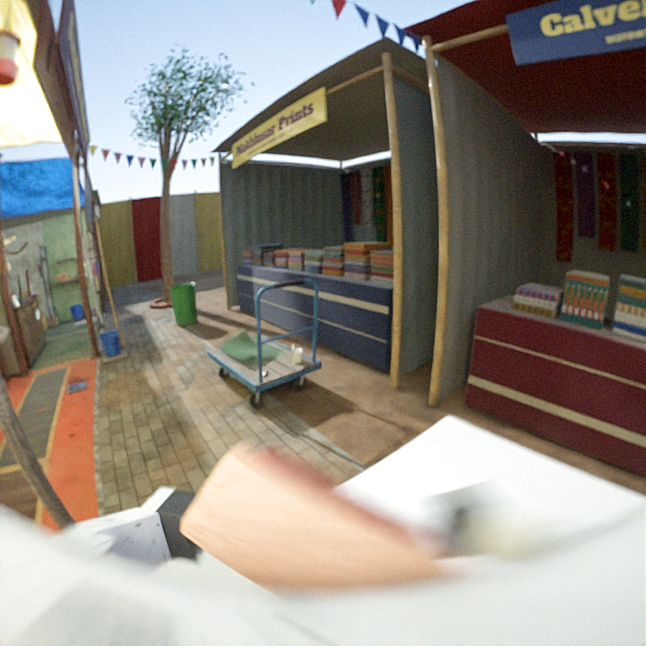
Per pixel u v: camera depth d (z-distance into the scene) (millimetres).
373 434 1969
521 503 379
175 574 293
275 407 2340
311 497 66
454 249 1934
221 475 67
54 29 705
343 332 3165
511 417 1839
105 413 2139
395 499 441
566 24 738
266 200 5305
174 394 2517
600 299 1317
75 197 2616
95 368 3012
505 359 1829
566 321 1539
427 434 600
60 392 2401
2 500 1002
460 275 2011
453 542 69
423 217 2417
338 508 69
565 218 2903
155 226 10313
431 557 59
